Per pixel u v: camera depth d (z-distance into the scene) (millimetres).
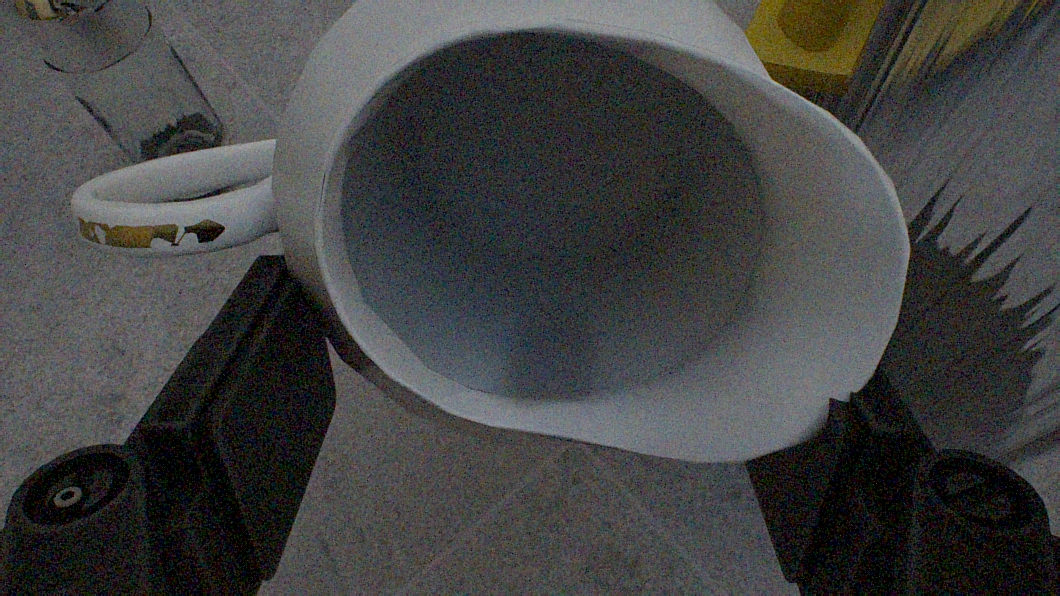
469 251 160
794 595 197
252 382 83
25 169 290
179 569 72
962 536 63
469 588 202
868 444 72
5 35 333
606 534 207
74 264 265
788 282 80
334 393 117
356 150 116
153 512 68
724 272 110
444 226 159
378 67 82
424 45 77
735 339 89
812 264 76
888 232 69
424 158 161
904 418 73
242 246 265
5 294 260
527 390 117
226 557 80
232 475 77
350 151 87
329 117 85
